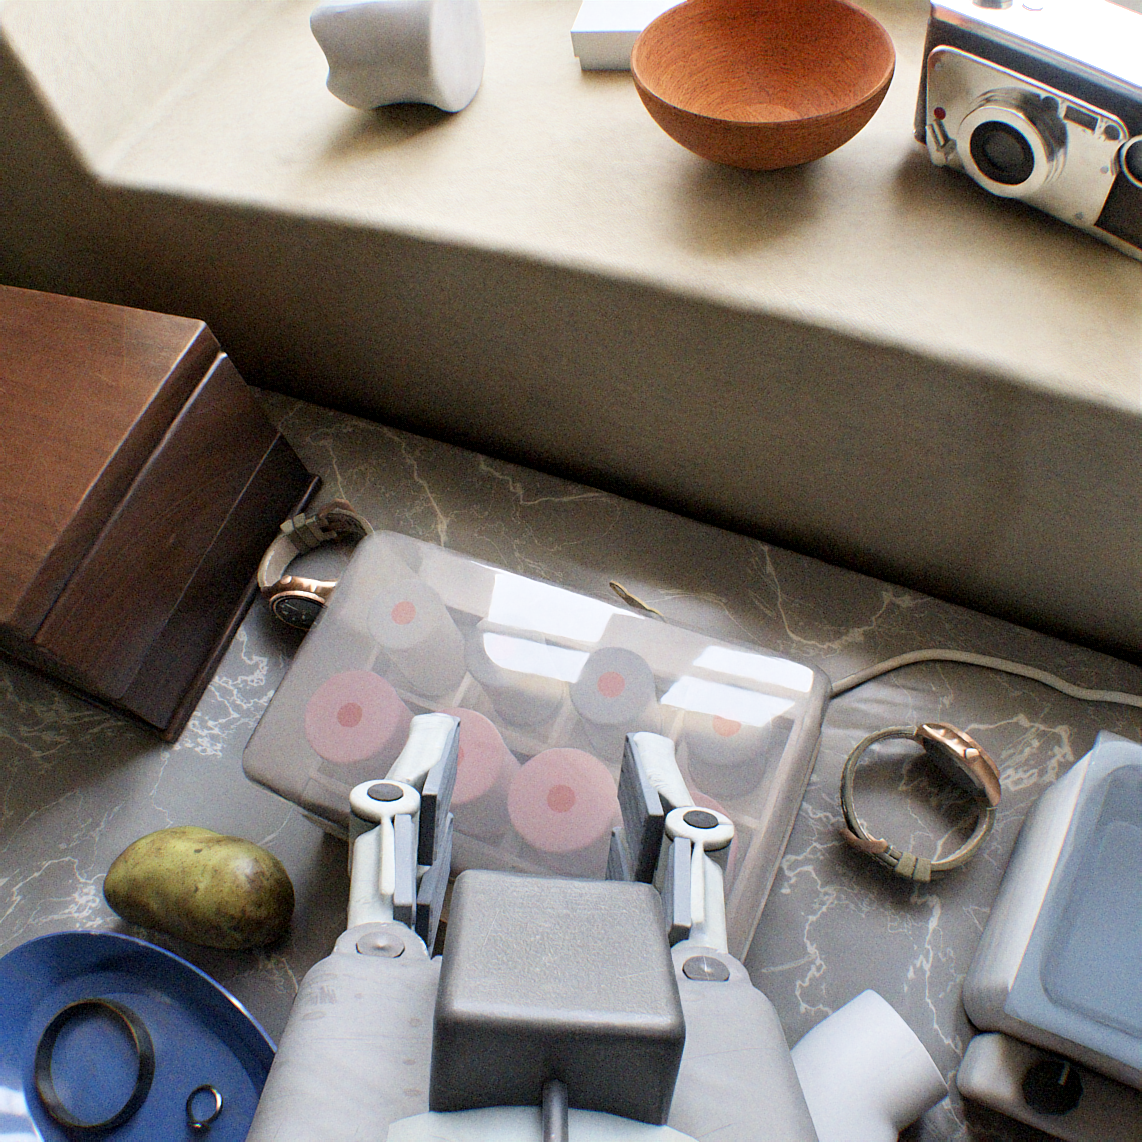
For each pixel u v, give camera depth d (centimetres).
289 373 63.6
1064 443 37.0
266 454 52.9
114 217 54.5
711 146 38.5
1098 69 31.9
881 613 48.8
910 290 38.0
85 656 43.5
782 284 39.1
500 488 56.1
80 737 52.5
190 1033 43.2
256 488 52.8
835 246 39.7
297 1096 11.6
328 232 46.9
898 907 41.8
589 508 54.5
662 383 46.4
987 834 40.4
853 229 40.1
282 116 51.3
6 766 52.3
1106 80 32.0
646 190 43.1
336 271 49.9
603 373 47.8
